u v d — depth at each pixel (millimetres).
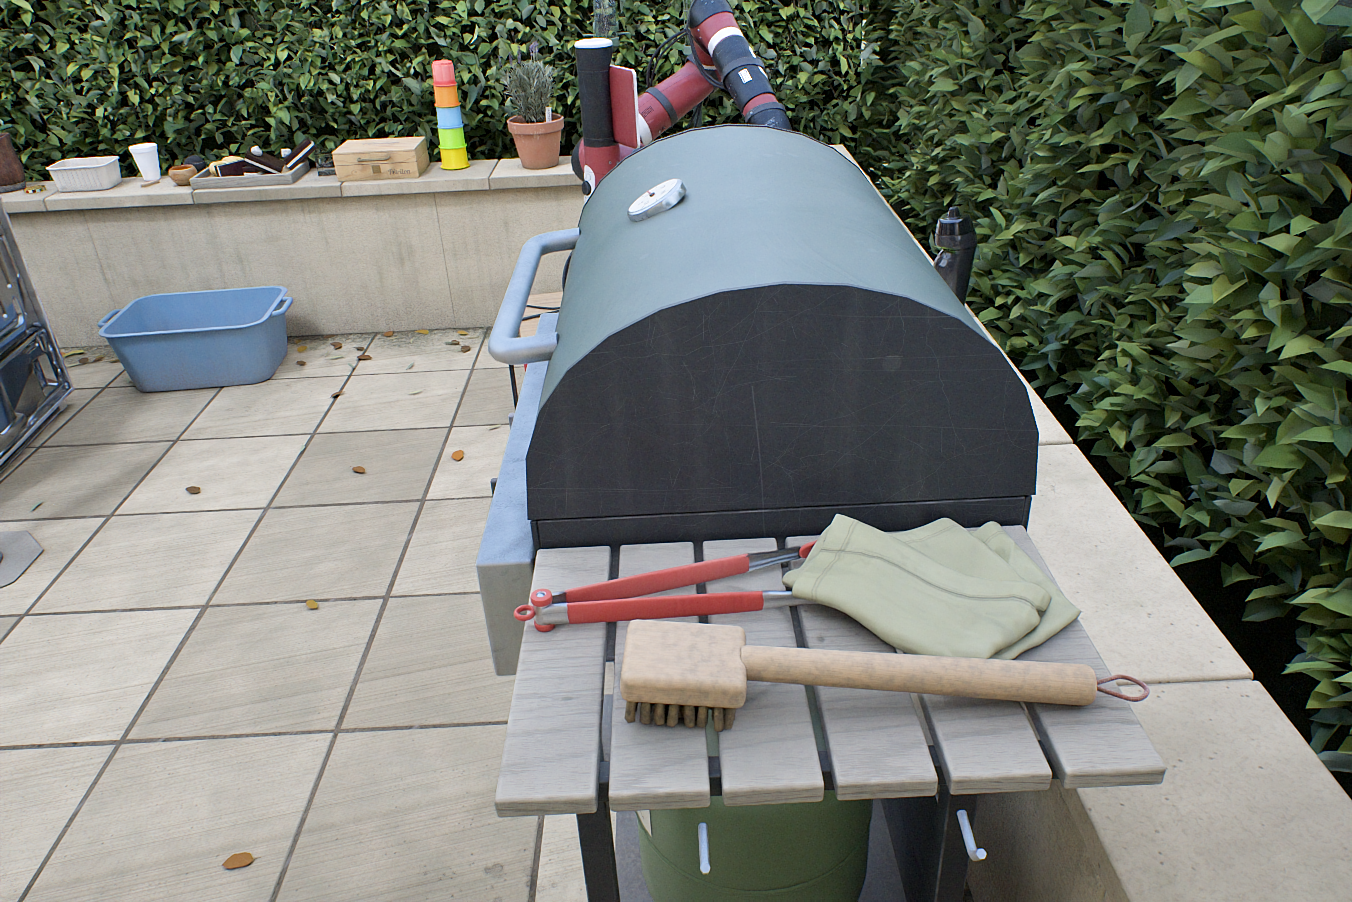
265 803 1712
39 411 2961
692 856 1123
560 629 732
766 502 812
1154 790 980
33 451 2902
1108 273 1875
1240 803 962
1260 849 916
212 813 1698
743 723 641
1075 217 2036
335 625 2133
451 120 3332
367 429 2931
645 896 1385
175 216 3368
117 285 3482
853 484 806
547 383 808
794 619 875
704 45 2383
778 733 632
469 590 2221
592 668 693
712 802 1072
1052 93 2208
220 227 3390
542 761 620
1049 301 2076
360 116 3653
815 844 1102
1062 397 2471
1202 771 998
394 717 1881
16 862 1628
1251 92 1353
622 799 596
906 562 735
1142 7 1572
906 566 731
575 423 771
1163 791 978
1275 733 1038
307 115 3600
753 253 790
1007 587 706
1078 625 711
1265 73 1305
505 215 3396
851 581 709
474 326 3595
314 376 3285
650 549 816
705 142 1158
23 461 2850
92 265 3444
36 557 2403
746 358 748
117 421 3050
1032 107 2242
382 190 3313
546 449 782
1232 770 998
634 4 3487
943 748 616
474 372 3255
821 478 802
